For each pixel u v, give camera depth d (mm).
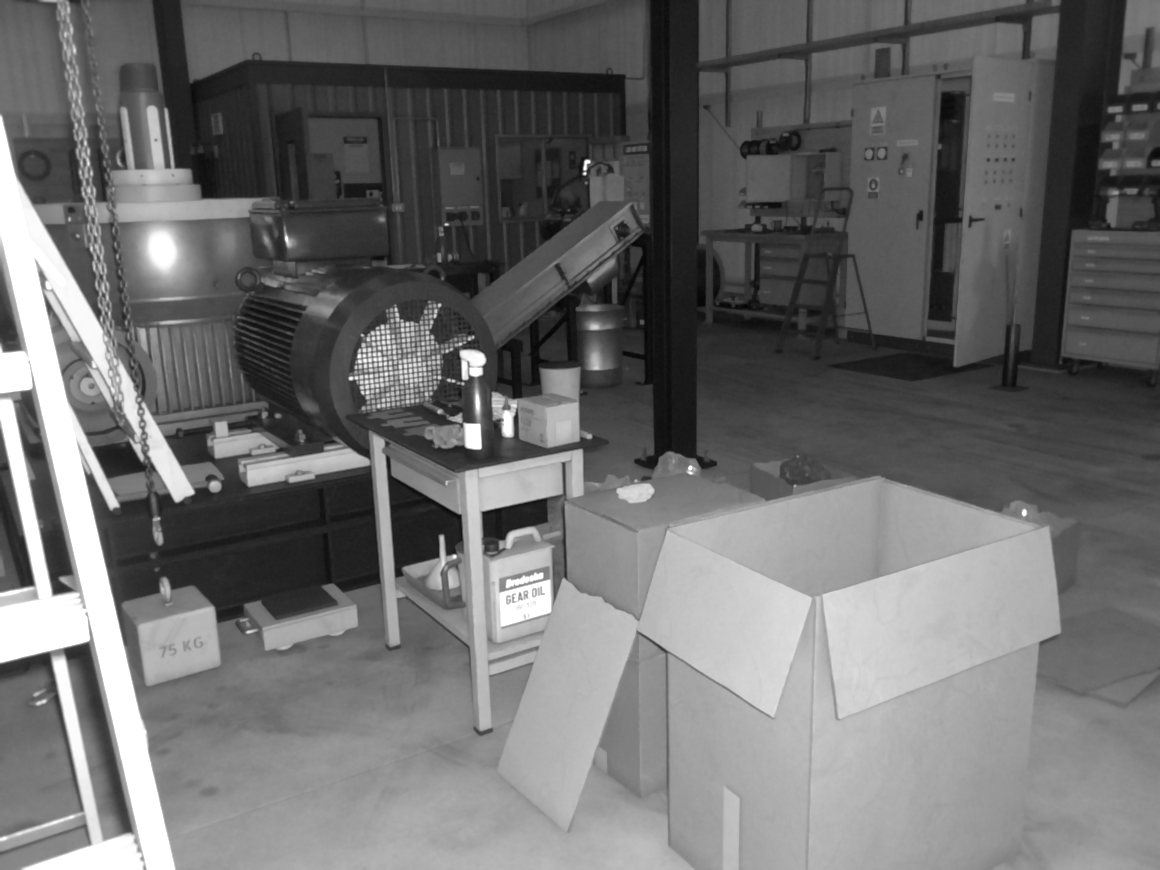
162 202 3955
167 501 3266
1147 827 2176
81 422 3817
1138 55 6950
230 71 9483
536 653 2659
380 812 2304
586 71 12487
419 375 3276
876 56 8537
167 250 4017
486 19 12923
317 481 3443
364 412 2997
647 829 2217
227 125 9920
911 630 1733
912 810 1885
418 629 3254
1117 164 6667
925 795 1898
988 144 6610
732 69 10319
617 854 2137
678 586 1914
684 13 4455
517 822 2254
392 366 3154
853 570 2281
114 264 3985
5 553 4062
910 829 1893
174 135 11184
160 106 4302
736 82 10299
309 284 3495
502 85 10363
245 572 3440
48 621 987
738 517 2071
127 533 3207
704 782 2009
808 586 2214
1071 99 6721
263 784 2426
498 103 10392
